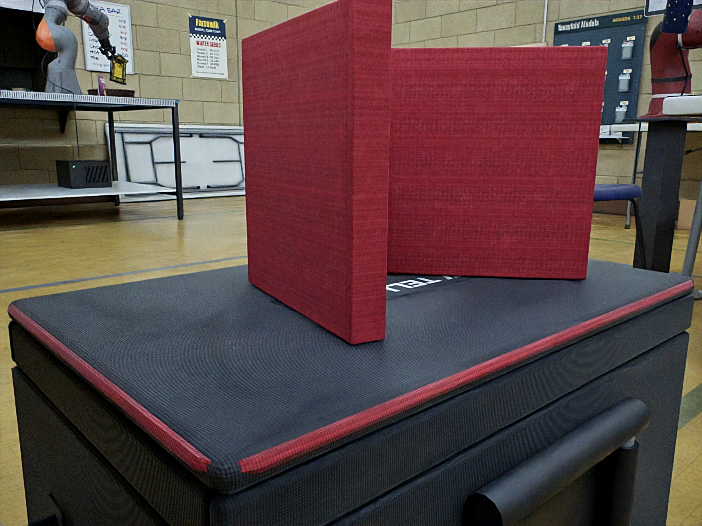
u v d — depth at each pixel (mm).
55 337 399
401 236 570
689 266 1749
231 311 454
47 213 4937
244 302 479
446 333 407
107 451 339
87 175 4648
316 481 277
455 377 338
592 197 544
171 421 280
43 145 5386
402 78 540
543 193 548
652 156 2439
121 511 334
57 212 5016
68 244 3540
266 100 461
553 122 535
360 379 328
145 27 5824
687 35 2202
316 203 402
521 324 428
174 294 502
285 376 331
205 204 5724
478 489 374
